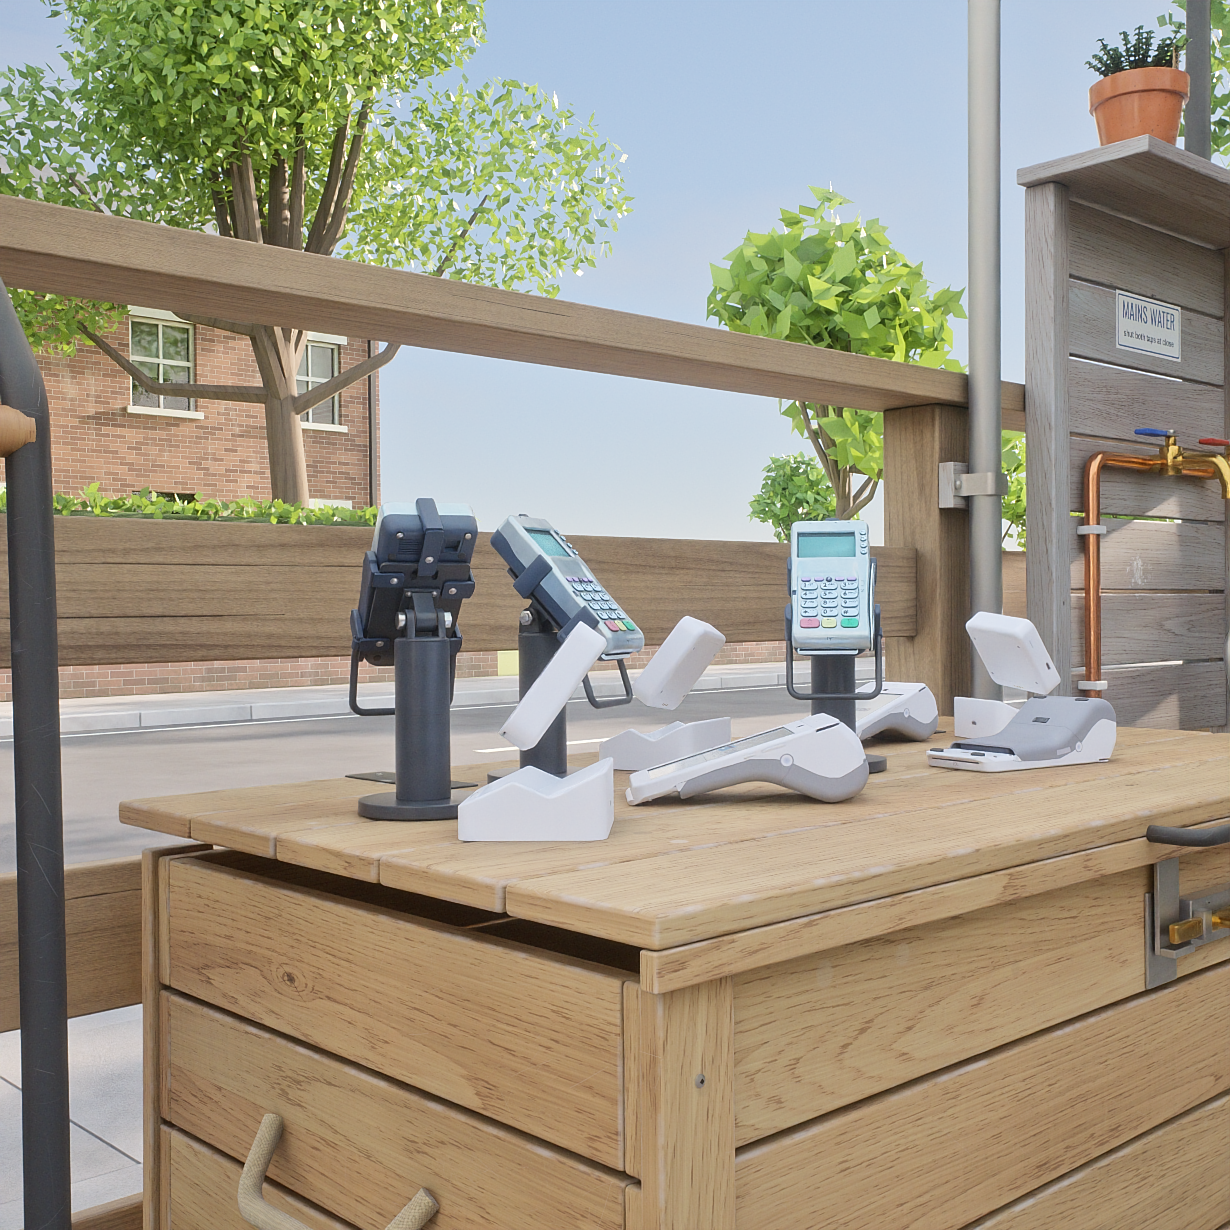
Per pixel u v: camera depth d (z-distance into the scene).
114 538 1.167
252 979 0.996
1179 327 2.244
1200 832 0.973
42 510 0.771
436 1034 0.837
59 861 0.770
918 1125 0.862
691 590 1.625
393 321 1.328
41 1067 0.758
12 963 1.112
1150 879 1.059
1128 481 2.137
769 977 0.770
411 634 1.000
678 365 1.582
